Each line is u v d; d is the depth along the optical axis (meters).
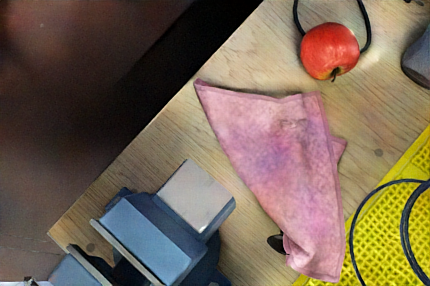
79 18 0.583
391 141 0.580
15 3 0.484
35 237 0.882
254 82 0.611
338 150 0.573
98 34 0.638
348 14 0.630
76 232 0.572
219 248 0.546
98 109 0.770
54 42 0.573
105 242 0.567
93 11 0.597
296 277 0.544
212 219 0.486
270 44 0.624
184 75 0.983
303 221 0.528
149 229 0.449
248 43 0.627
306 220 0.532
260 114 0.589
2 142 0.614
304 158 0.571
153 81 0.876
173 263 0.438
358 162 0.575
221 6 0.915
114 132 0.877
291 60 0.617
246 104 0.591
